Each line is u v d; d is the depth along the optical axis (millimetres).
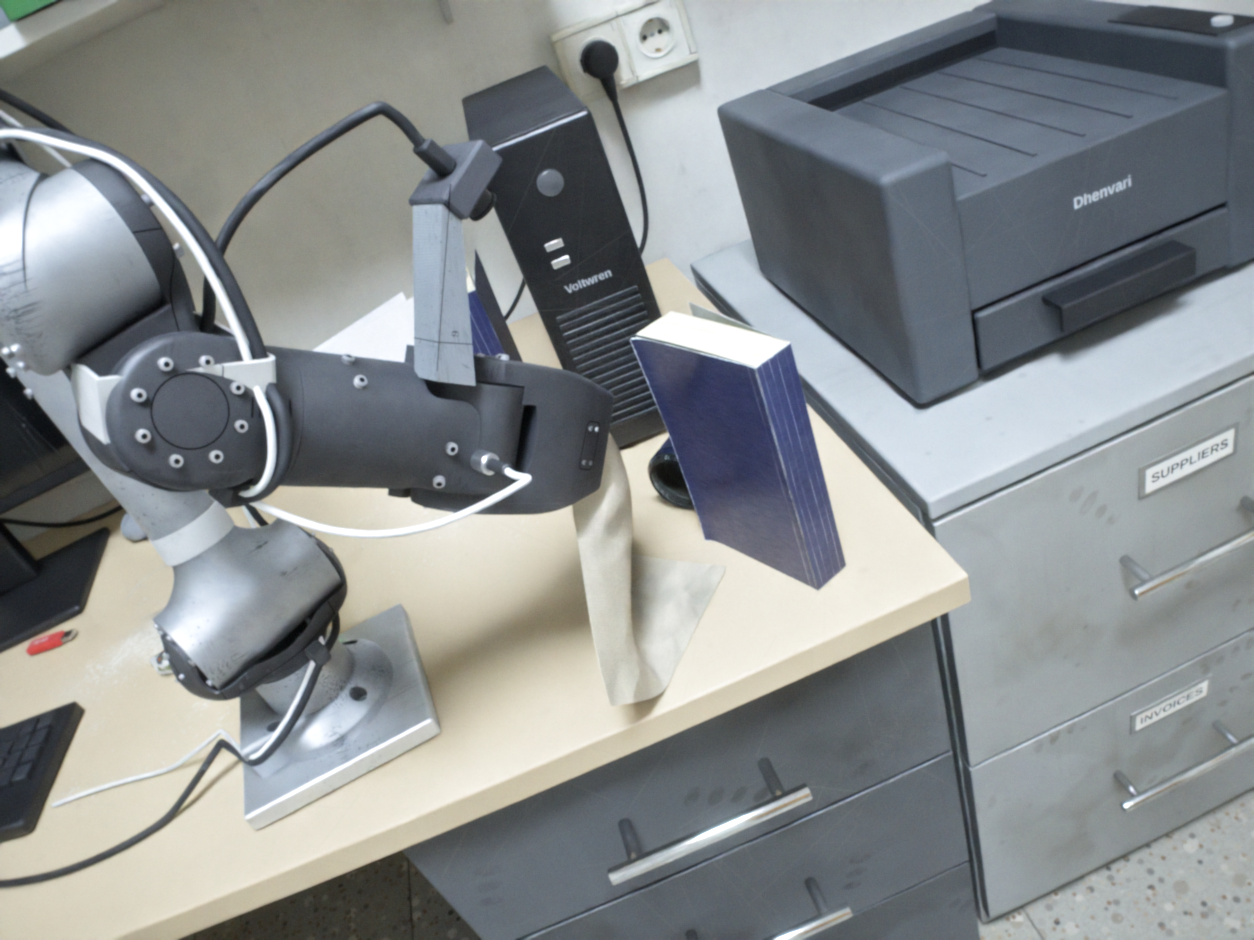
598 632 516
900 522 614
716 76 1049
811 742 636
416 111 991
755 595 605
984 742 826
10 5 596
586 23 958
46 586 960
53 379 481
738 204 1138
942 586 556
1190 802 1004
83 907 573
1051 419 676
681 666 577
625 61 992
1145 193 676
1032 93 762
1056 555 716
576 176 664
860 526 625
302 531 578
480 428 446
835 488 666
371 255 1061
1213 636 837
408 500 863
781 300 981
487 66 984
